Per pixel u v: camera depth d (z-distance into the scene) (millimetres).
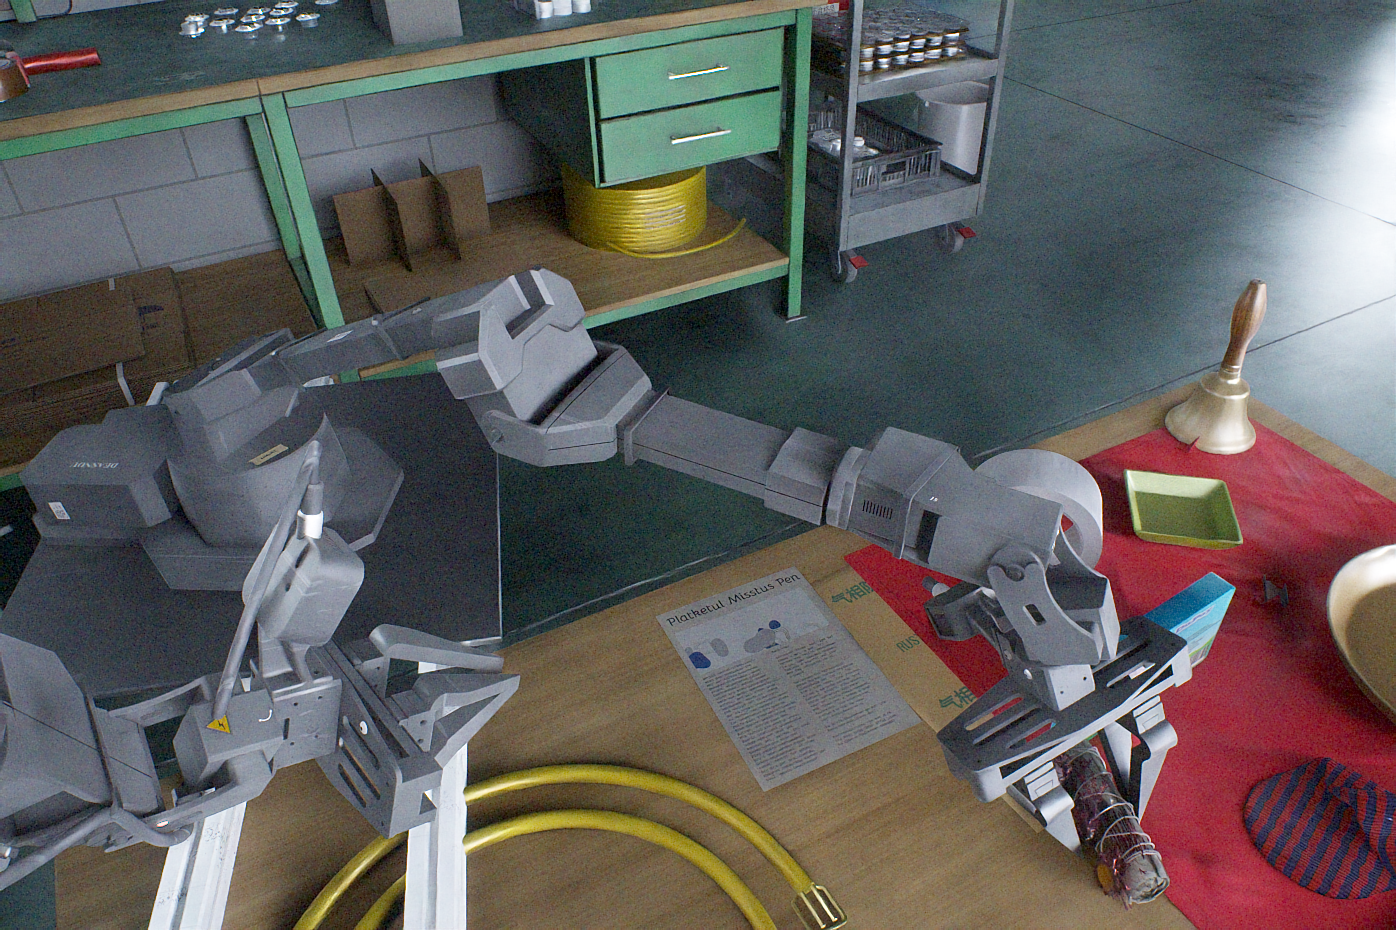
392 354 627
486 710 555
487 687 542
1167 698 700
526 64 1957
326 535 465
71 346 2101
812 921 578
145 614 739
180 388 727
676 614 777
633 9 2028
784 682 721
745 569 817
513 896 595
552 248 2603
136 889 601
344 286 2459
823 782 654
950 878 598
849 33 2336
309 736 486
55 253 2412
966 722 569
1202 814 626
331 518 808
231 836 617
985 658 733
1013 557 502
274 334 761
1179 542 814
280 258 2597
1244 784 642
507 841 624
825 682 720
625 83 2100
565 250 2591
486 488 851
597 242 2572
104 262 2477
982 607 610
